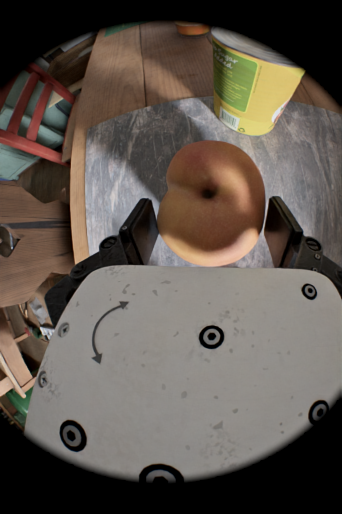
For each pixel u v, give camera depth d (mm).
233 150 81
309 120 108
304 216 131
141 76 155
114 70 162
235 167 80
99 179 182
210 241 90
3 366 430
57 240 476
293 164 127
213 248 92
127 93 164
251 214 84
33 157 989
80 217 198
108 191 181
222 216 85
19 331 1584
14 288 298
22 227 344
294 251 62
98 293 51
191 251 99
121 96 166
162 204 109
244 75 61
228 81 76
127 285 51
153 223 117
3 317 540
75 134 189
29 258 361
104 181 181
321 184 119
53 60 376
